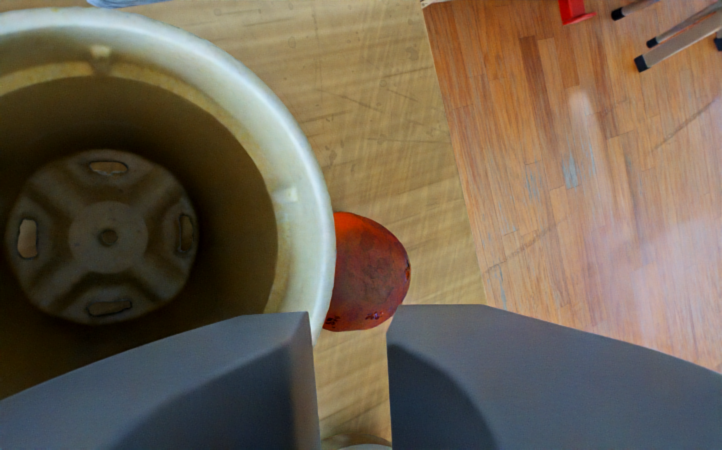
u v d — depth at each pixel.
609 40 1.503
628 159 1.552
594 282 1.502
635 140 1.564
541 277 1.411
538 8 1.381
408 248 0.229
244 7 0.195
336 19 0.212
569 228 1.452
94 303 0.175
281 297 0.132
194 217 0.187
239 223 0.155
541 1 1.385
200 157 0.154
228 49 0.193
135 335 0.165
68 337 0.157
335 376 0.215
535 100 1.385
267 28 0.199
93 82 0.118
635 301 1.583
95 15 0.098
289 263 0.133
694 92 1.684
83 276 0.170
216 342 0.064
